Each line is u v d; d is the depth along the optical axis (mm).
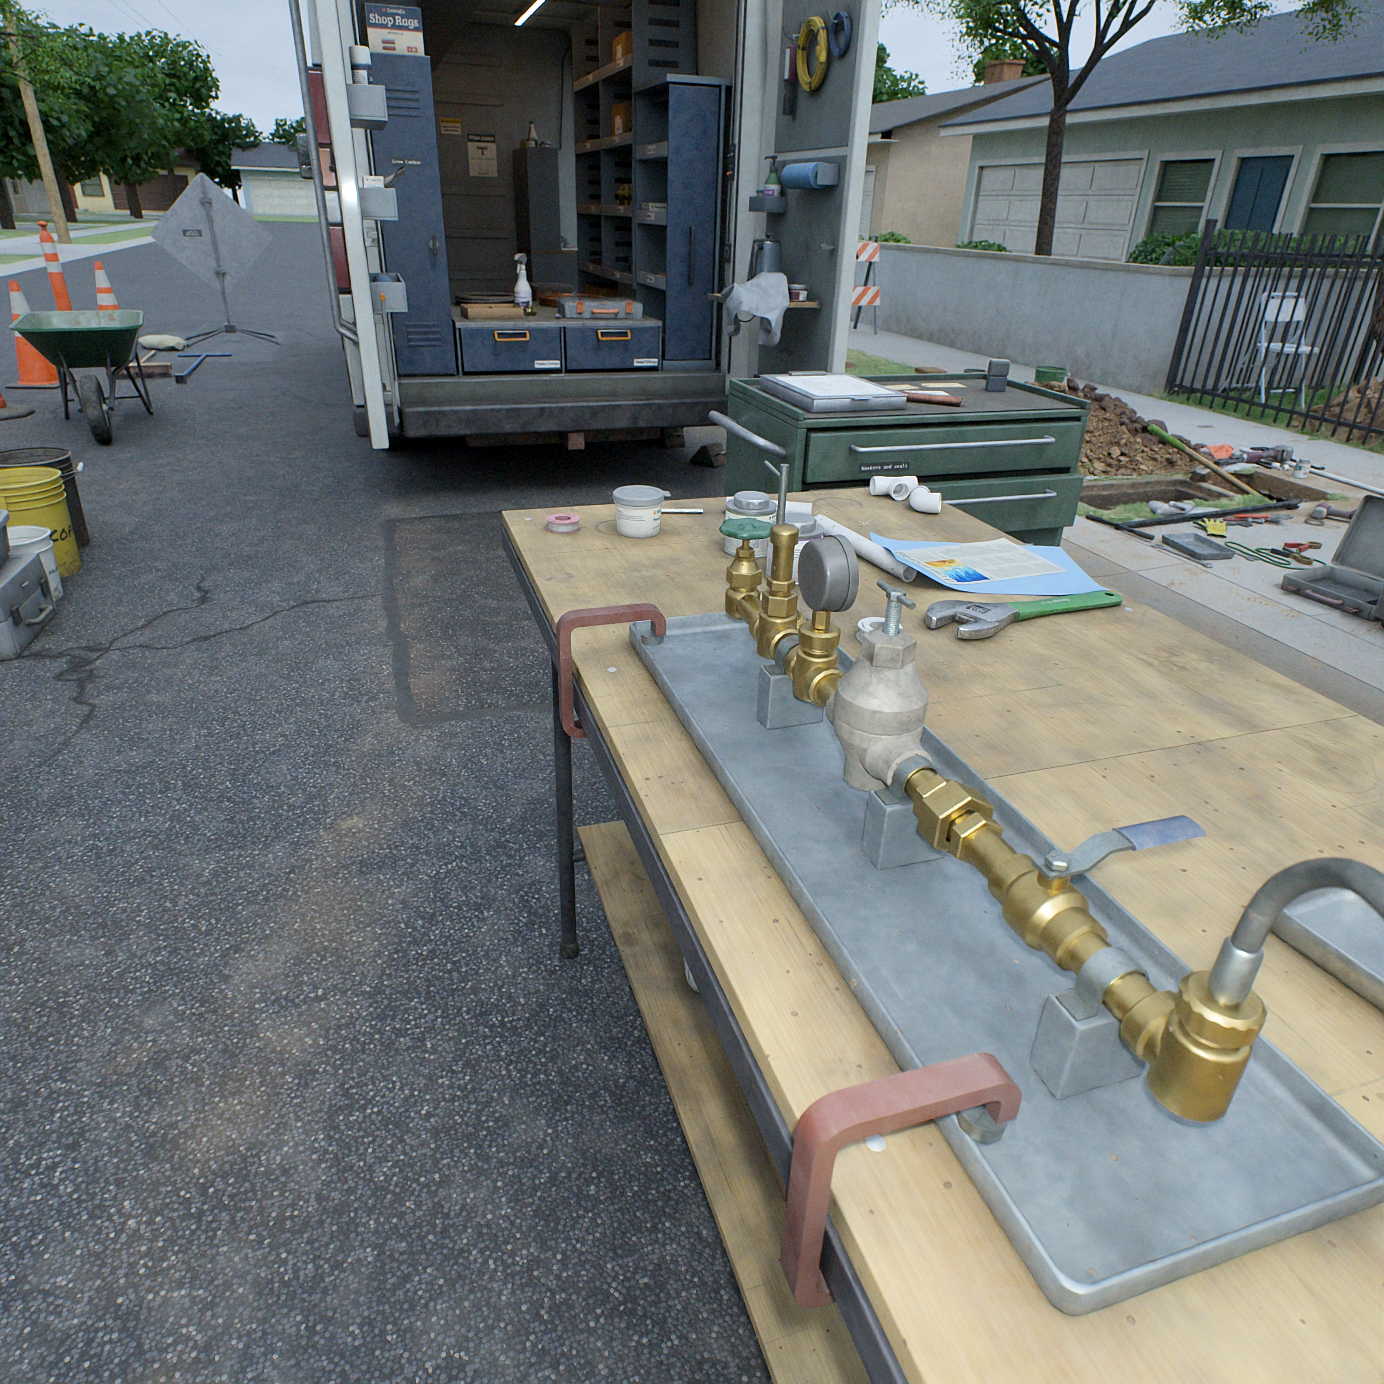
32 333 5097
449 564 3748
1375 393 6459
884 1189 480
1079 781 833
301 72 2870
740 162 4265
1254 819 788
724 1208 1085
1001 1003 590
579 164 6038
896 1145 503
